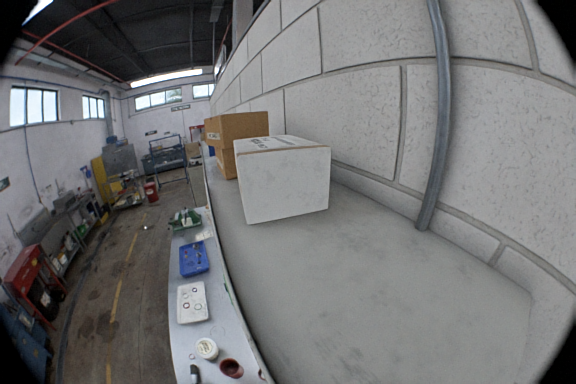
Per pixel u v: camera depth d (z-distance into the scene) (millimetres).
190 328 615
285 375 79
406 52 169
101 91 3183
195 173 2757
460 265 139
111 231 2605
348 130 328
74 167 2228
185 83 6088
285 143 282
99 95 3111
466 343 60
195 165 2774
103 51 1858
